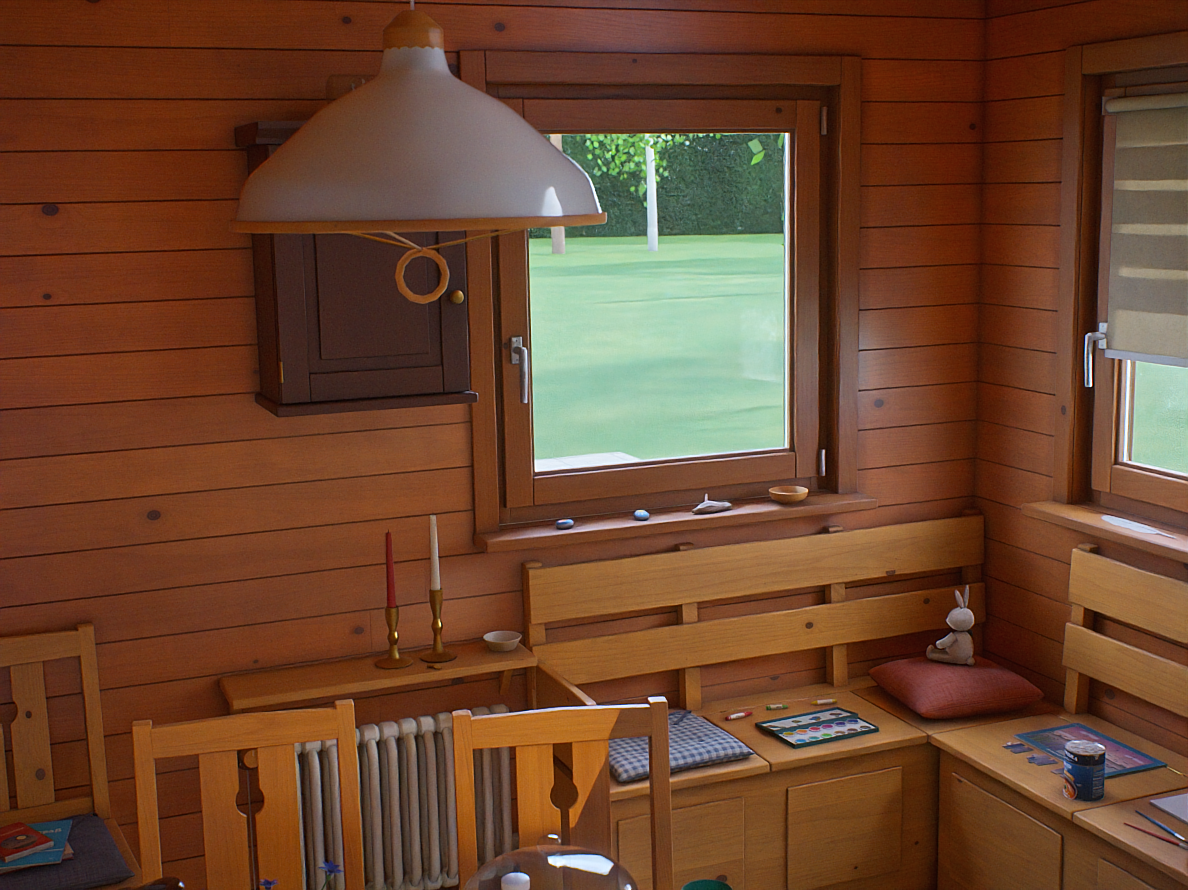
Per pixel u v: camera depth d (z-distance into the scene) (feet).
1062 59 12.603
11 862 9.989
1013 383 13.544
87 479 11.092
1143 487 12.270
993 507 13.959
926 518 14.039
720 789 11.863
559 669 12.542
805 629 13.425
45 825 10.567
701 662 13.049
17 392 10.818
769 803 12.060
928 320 13.728
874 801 12.425
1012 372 13.544
